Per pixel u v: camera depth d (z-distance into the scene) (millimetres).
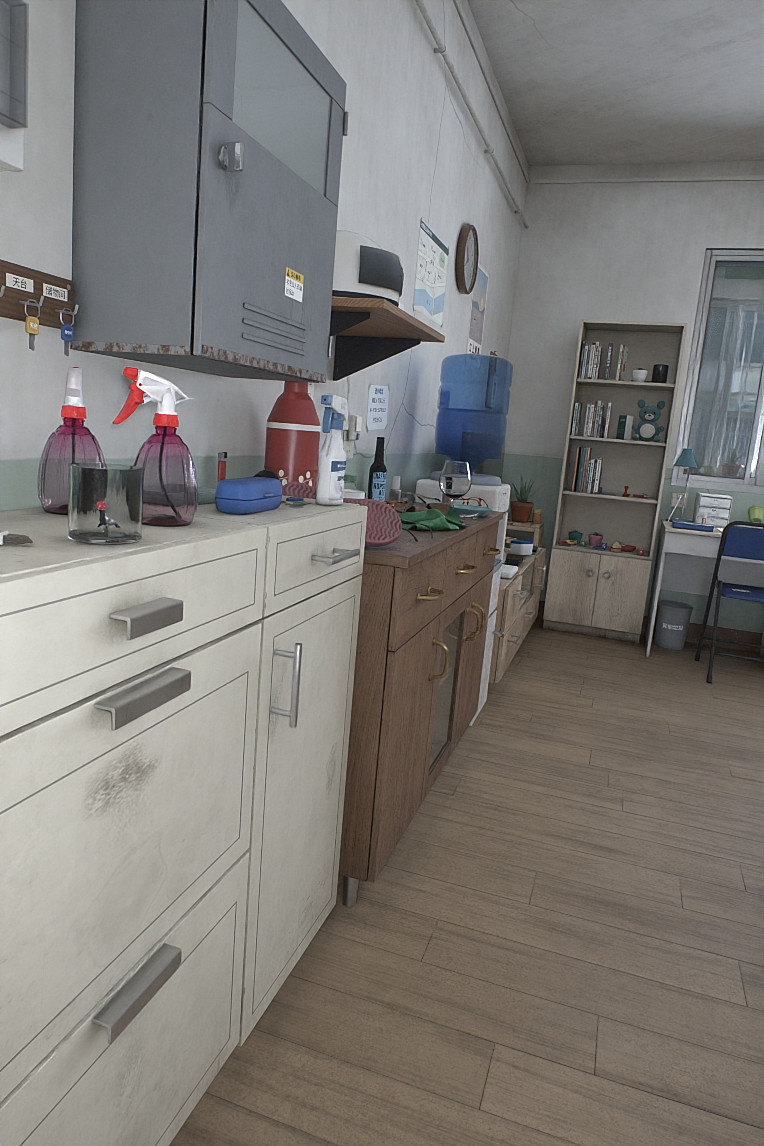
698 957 1656
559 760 2640
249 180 1086
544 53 3073
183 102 980
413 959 1578
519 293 4487
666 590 4466
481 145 3236
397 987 1494
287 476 1627
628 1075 1325
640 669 3824
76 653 722
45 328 1043
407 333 1859
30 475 1055
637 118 3604
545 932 1701
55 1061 775
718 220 4088
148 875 899
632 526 4471
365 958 1569
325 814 1494
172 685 845
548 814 2248
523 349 4528
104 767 789
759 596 3755
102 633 756
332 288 1418
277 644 1164
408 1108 1225
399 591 1542
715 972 1611
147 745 860
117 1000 856
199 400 1435
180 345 1034
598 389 4419
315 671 1334
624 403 4383
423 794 2047
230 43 992
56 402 1083
